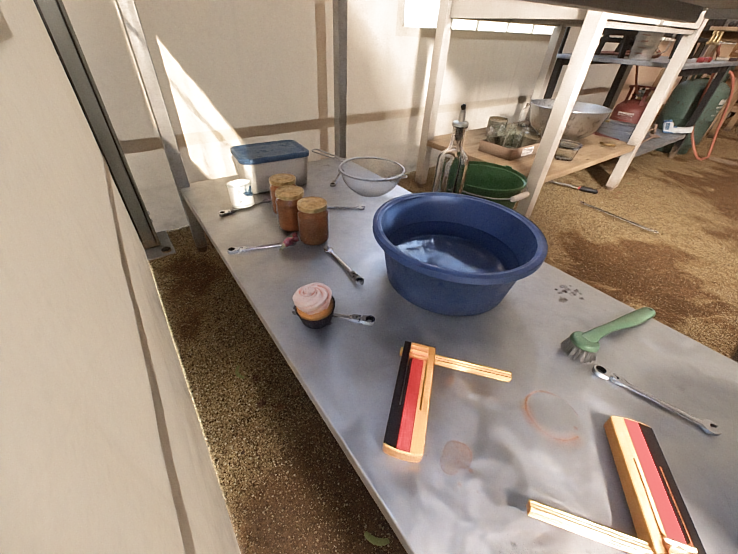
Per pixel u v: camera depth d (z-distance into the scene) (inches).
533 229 24.25
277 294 24.55
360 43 52.02
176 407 19.05
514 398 18.30
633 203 64.21
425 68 61.65
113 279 15.62
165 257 43.73
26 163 9.60
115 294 14.65
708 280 44.30
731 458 16.11
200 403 27.30
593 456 15.93
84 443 6.25
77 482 5.46
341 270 27.27
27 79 14.95
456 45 63.15
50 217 9.81
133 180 39.42
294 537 20.42
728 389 19.33
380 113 61.07
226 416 26.49
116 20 35.03
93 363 8.54
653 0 13.79
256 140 50.19
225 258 28.03
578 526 12.84
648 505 13.46
